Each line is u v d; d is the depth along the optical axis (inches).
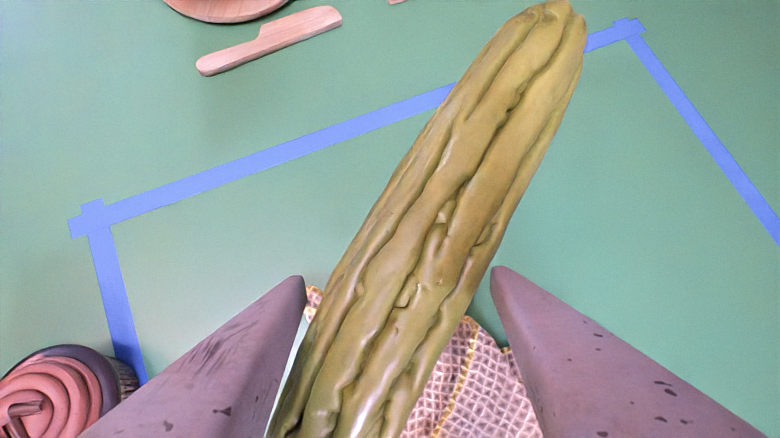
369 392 3.64
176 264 10.46
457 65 12.73
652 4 13.84
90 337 9.84
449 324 3.91
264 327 3.57
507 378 8.77
